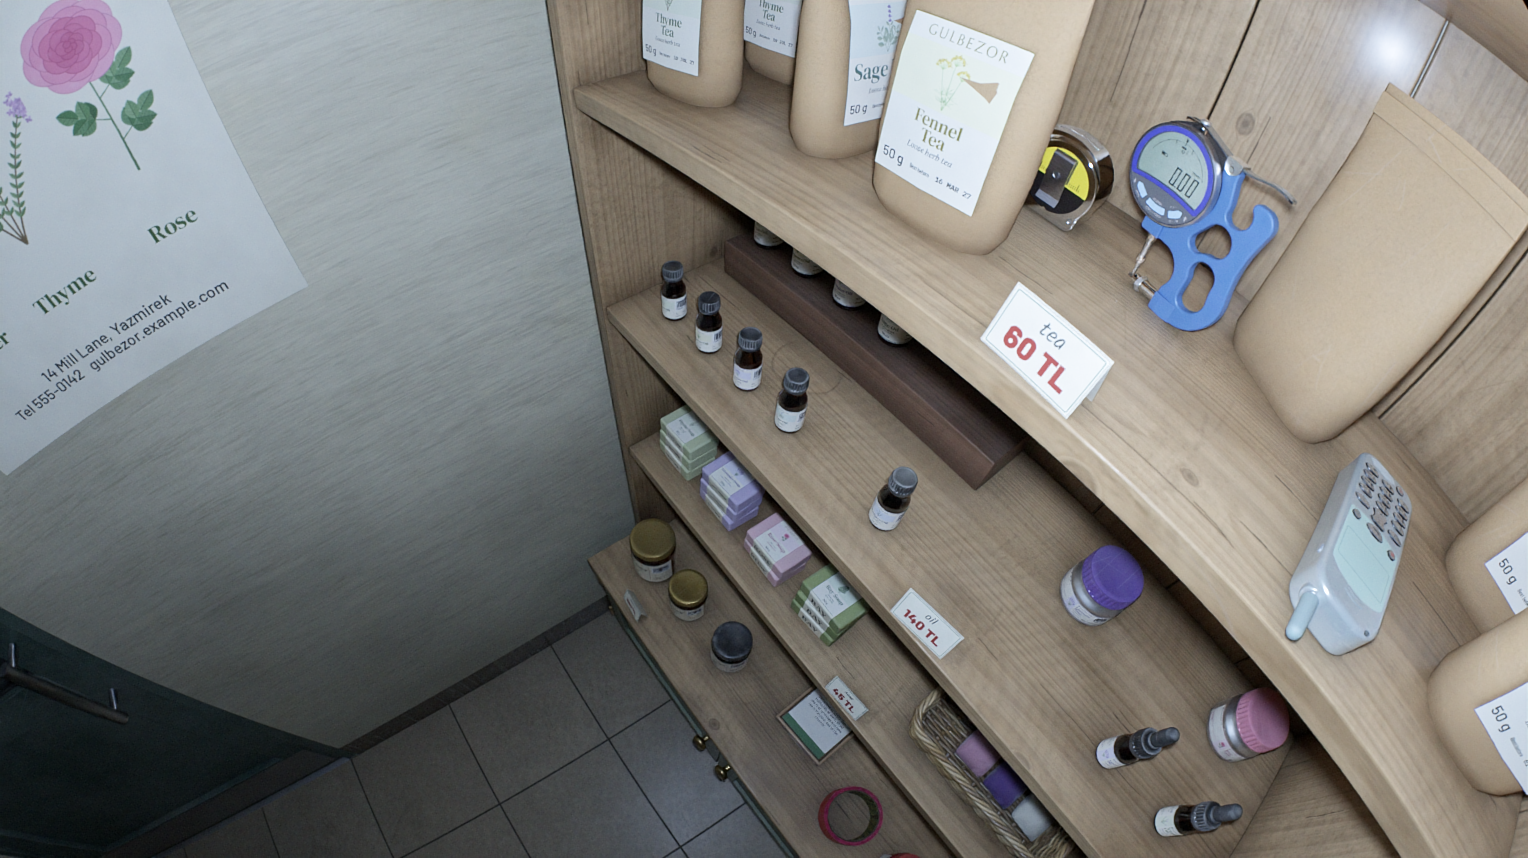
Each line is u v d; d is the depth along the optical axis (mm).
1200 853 331
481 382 789
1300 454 228
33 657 570
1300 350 218
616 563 1202
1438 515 197
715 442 877
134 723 815
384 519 857
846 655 753
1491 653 109
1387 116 142
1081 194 310
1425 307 143
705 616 1131
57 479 467
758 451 582
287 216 479
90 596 582
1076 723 412
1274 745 326
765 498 898
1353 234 176
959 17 235
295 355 587
